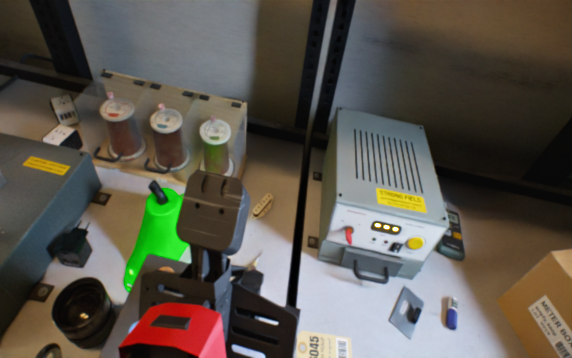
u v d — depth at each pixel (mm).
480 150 1066
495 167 1101
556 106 941
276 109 1069
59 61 896
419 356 605
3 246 514
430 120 1020
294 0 850
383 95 988
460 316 671
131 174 767
